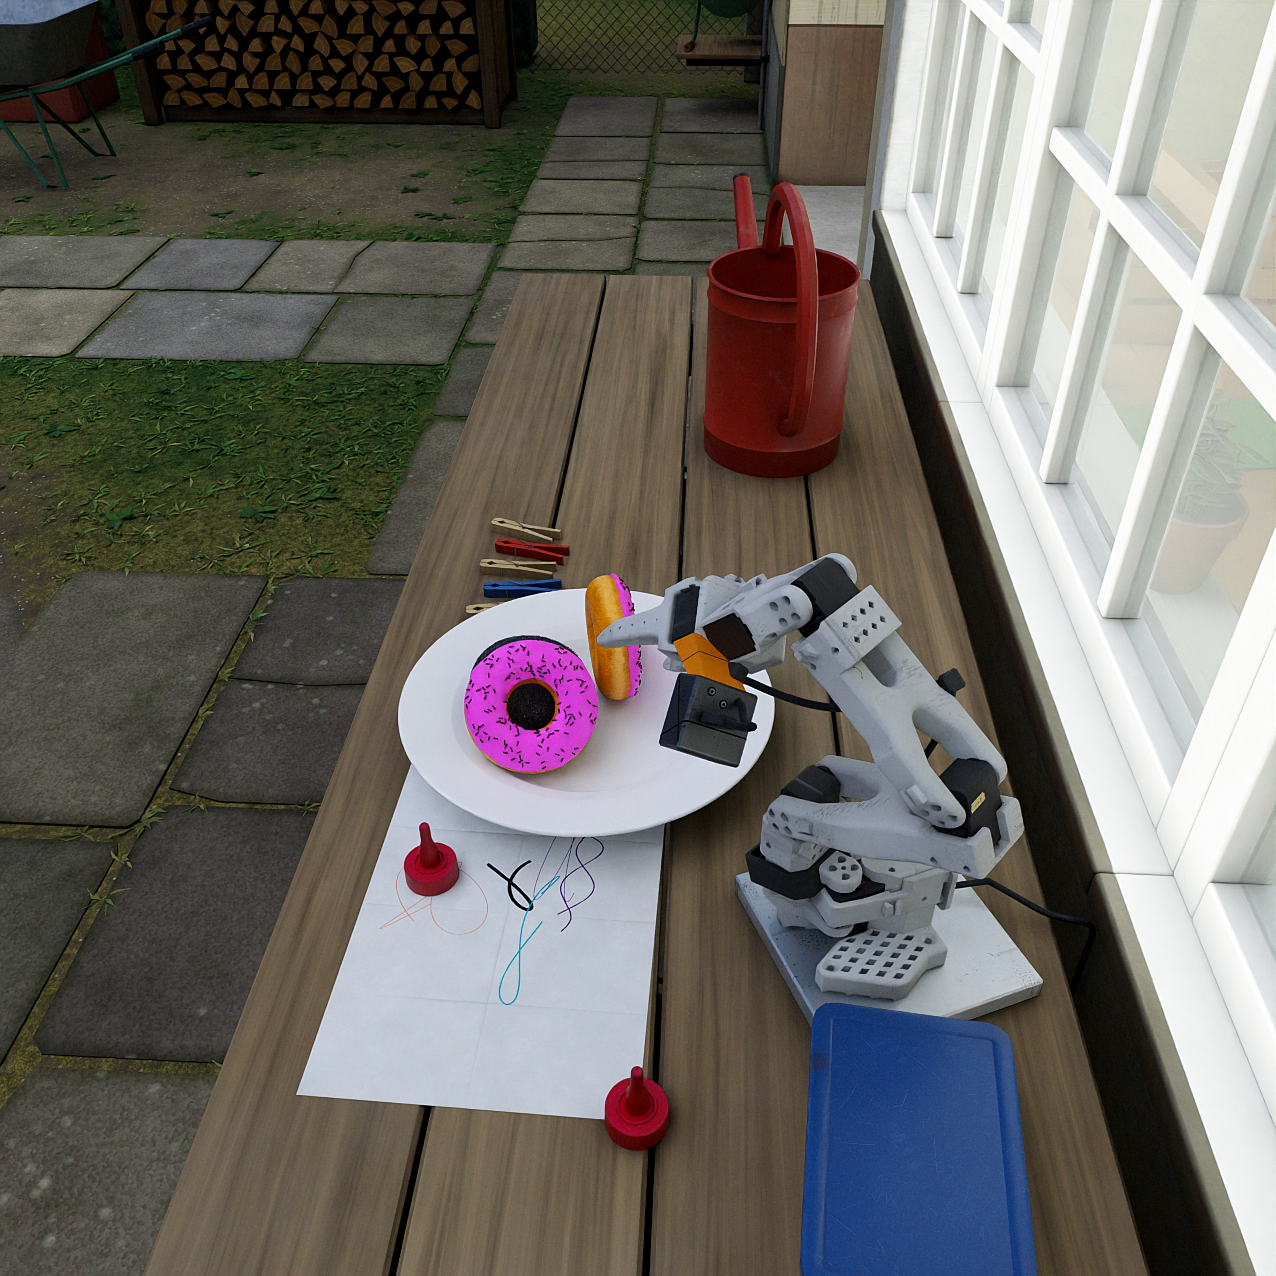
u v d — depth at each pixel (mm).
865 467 1316
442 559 1170
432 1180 661
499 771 885
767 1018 744
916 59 1822
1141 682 902
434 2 5324
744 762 874
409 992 761
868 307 1695
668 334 1620
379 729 967
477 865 848
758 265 1306
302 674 2282
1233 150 753
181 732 2147
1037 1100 698
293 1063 720
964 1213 576
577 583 1135
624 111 5849
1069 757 893
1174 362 836
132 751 2104
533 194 4756
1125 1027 763
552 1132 684
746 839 867
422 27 5392
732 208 4602
